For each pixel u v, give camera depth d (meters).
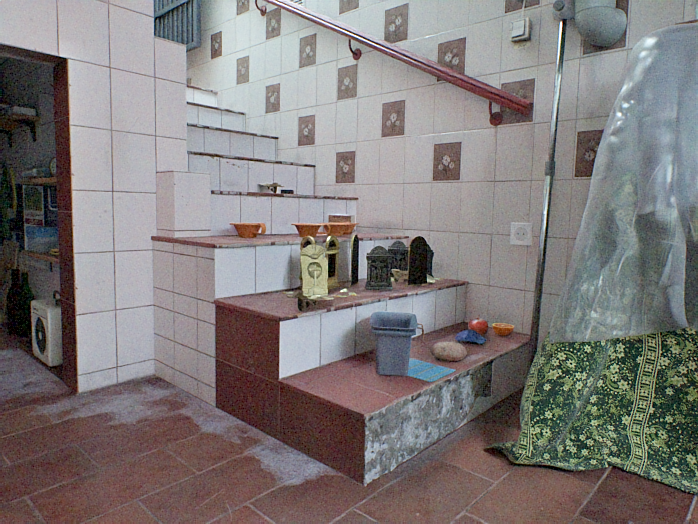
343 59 2.406
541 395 1.216
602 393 1.267
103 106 1.589
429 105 2.086
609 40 1.568
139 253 1.718
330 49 2.461
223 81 3.112
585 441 1.230
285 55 2.695
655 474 1.168
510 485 1.121
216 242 1.510
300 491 1.079
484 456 1.252
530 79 1.788
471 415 1.460
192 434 1.336
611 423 1.258
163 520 0.968
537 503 1.053
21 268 2.491
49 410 1.465
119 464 1.172
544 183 1.677
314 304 1.420
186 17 3.089
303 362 1.355
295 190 2.504
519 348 1.690
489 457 1.247
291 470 1.166
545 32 1.742
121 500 1.030
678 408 1.186
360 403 1.145
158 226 1.744
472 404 1.469
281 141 2.758
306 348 1.360
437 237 2.096
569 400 1.196
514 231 1.852
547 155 1.762
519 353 1.694
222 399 1.488
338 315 1.446
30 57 1.502
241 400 1.418
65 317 1.641
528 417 1.217
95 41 1.554
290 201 2.081
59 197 1.615
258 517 0.985
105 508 1.001
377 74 2.267
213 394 1.521
